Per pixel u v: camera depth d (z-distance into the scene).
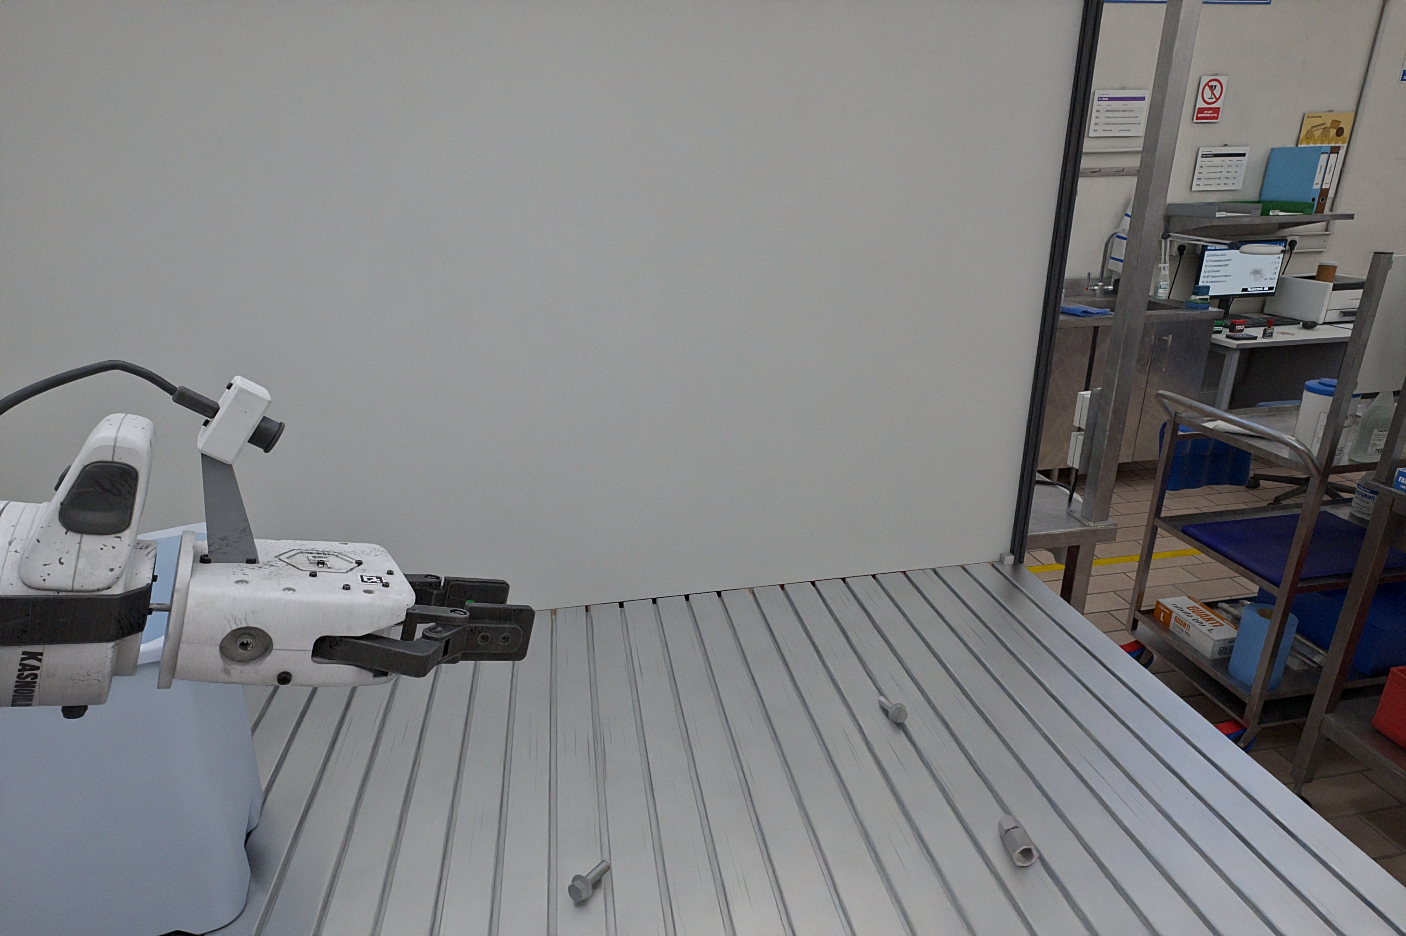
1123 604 2.960
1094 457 1.641
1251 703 2.092
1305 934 0.754
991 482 1.409
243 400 0.356
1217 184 4.095
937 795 0.930
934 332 1.288
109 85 0.978
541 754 1.010
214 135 1.016
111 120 0.991
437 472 1.225
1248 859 0.836
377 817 0.916
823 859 0.858
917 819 0.897
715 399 1.263
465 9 1.015
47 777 0.667
